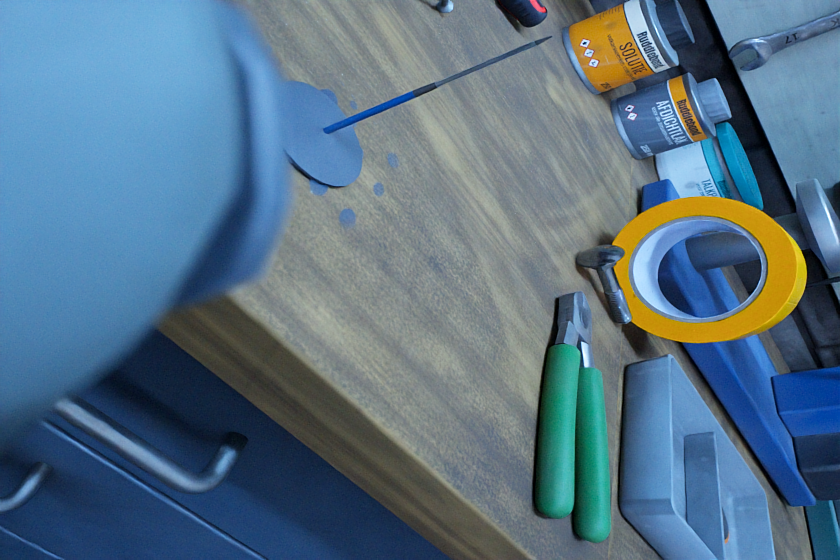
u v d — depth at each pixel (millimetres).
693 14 759
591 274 466
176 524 400
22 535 479
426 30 374
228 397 281
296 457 307
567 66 592
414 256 288
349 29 306
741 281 1001
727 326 443
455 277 311
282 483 329
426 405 261
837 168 838
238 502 357
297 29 272
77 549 476
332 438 249
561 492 297
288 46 263
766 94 790
